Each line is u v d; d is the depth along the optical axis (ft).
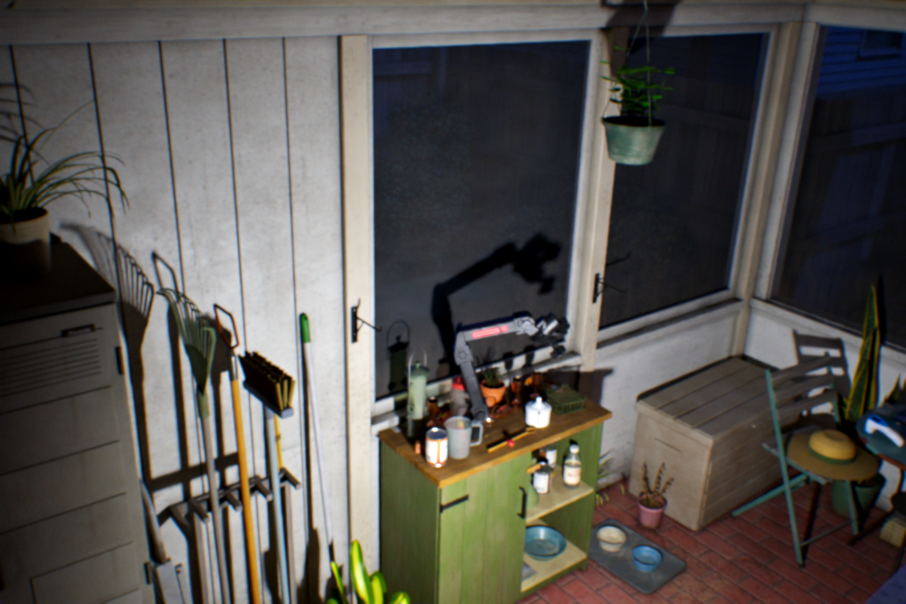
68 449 6.769
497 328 9.908
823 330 13.942
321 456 9.830
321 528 10.642
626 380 13.599
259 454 9.698
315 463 10.243
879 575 12.354
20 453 6.534
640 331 13.411
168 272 8.329
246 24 7.921
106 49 7.333
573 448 11.466
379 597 9.948
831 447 12.182
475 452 10.179
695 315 14.093
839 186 16.644
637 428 13.585
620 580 12.065
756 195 14.170
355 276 9.608
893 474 13.597
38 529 6.823
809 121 13.860
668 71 9.326
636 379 13.759
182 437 9.019
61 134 7.334
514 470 10.390
